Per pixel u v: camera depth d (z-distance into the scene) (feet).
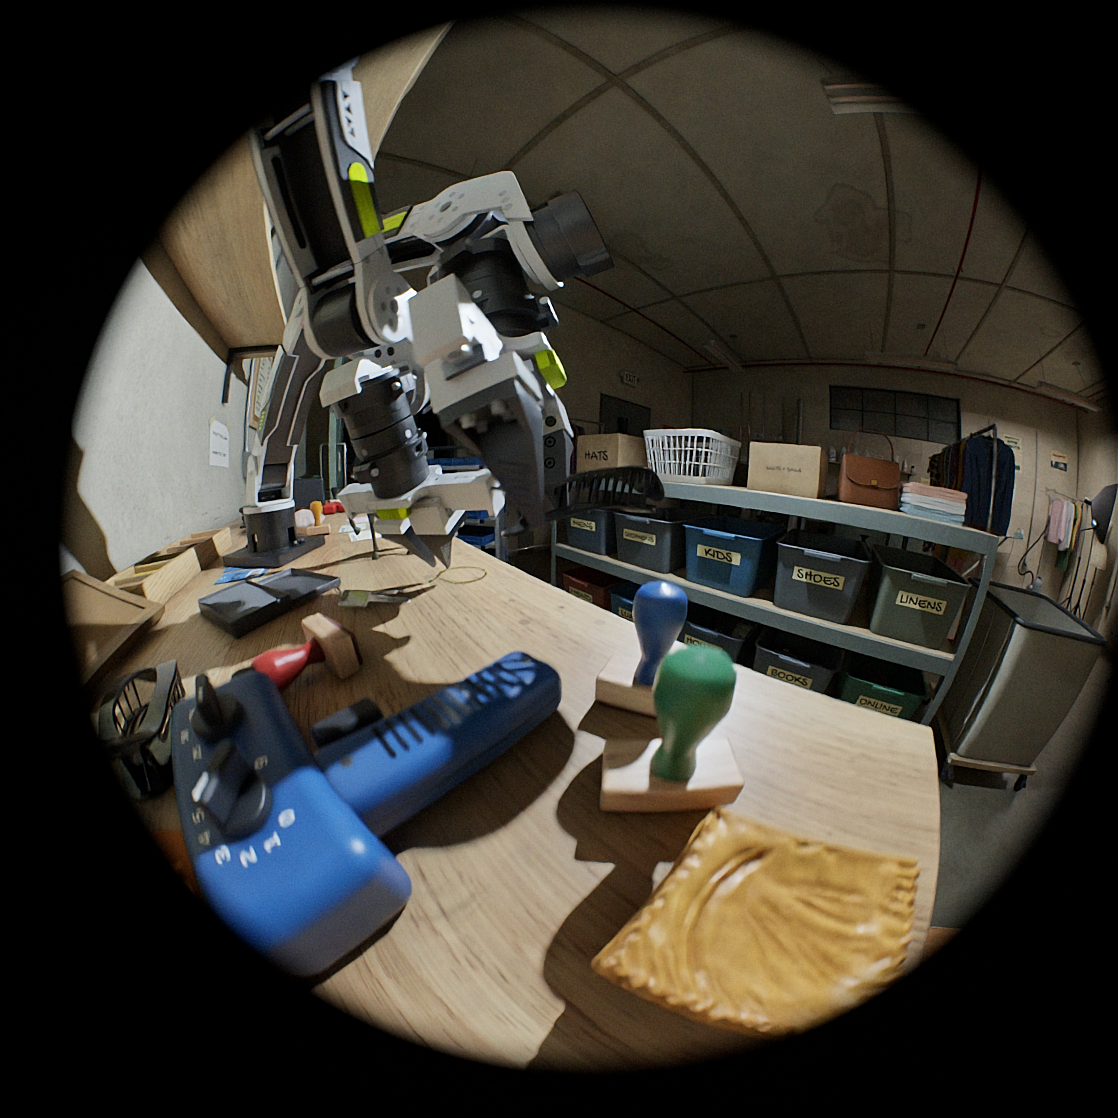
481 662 0.595
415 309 0.274
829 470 13.703
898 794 0.204
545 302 0.501
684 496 4.202
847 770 0.285
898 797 0.200
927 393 8.830
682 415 18.395
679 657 0.273
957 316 3.905
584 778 0.343
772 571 4.707
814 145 1.619
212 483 1.441
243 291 0.784
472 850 0.215
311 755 0.193
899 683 3.012
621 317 11.746
